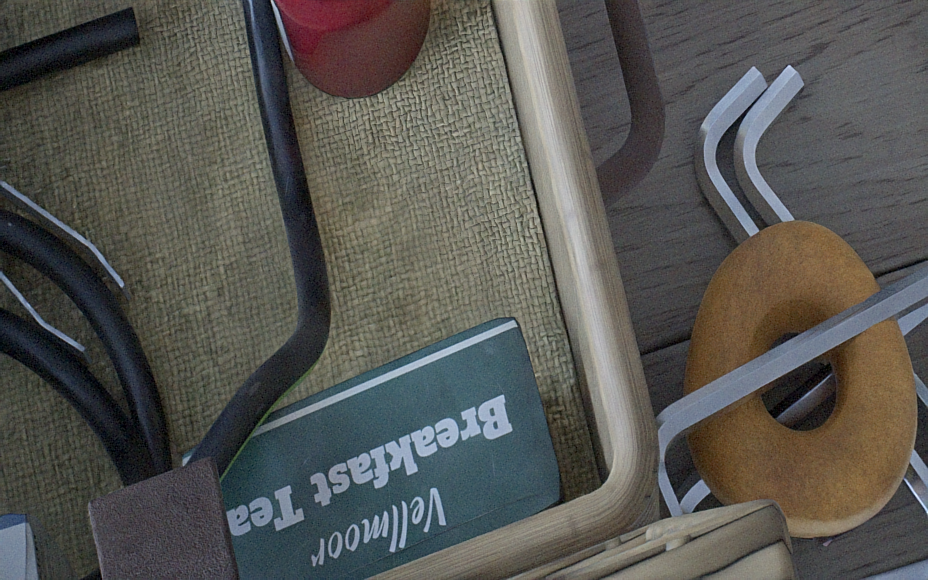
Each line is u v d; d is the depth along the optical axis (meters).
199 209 1.068
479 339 0.967
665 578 0.497
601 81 1.106
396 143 1.076
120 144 1.079
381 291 1.055
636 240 1.084
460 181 1.071
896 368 1.012
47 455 1.036
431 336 1.050
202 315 1.053
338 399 0.960
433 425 0.957
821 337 1.010
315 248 1.038
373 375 0.963
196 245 1.063
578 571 0.500
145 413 1.024
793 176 1.092
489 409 0.958
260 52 1.069
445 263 1.060
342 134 1.077
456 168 1.073
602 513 0.830
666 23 1.114
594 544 0.831
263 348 1.048
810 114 1.100
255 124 1.078
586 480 1.029
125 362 1.029
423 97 1.081
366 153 1.075
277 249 1.062
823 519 0.999
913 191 1.089
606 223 0.867
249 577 0.940
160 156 1.076
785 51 1.110
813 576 1.038
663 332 1.071
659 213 1.087
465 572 0.825
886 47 1.110
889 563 1.039
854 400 1.008
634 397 0.842
